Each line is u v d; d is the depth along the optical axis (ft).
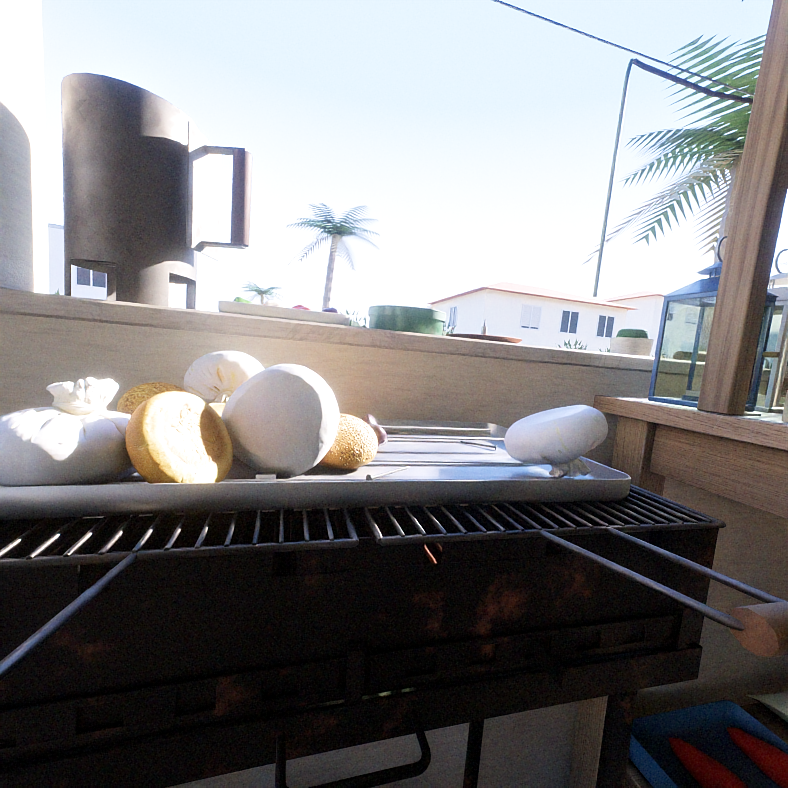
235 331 1.758
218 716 0.778
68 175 1.614
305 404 1.021
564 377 2.291
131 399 1.271
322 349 1.886
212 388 1.387
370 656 0.842
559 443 1.113
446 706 0.910
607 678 1.042
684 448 1.964
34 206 1.842
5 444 0.714
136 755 0.731
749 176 1.636
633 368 2.405
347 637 0.834
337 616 0.822
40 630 0.444
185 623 0.738
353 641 0.839
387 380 1.996
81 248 1.618
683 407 1.874
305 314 1.939
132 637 0.716
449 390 2.099
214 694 0.770
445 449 1.546
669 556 0.786
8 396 1.573
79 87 1.555
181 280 2.117
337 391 1.932
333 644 0.827
